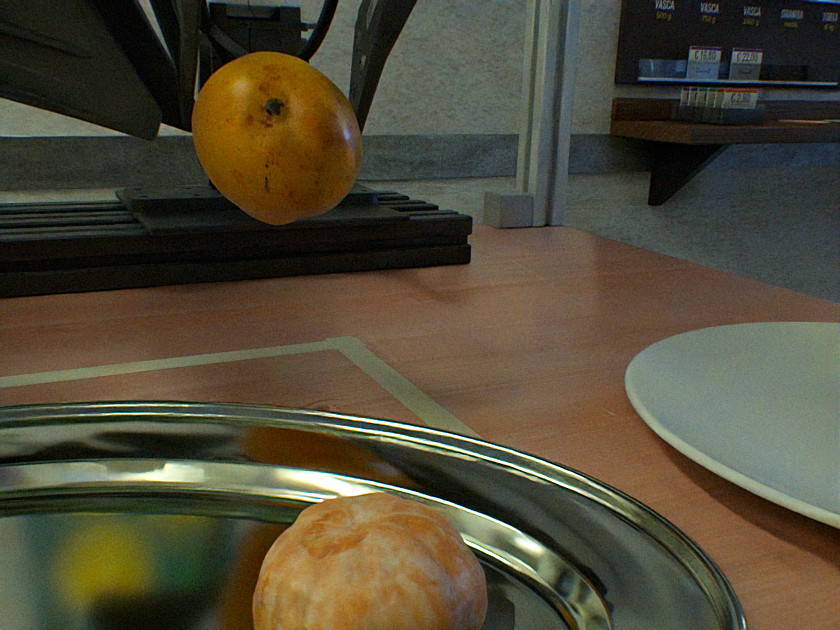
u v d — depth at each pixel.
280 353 0.475
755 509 0.316
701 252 2.174
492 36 1.752
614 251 0.786
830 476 0.326
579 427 0.386
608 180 1.983
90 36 0.315
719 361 0.437
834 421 0.382
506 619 0.246
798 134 1.848
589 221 1.990
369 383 0.433
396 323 0.539
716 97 1.835
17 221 0.623
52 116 1.433
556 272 0.694
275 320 0.538
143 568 0.264
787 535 0.299
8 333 0.497
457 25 1.712
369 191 0.719
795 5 2.062
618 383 0.443
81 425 0.333
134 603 0.246
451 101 1.750
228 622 0.239
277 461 0.316
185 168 1.545
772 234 2.271
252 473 0.315
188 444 0.325
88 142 1.462
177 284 0.617
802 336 0.472
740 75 2.038
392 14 0.351
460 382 0.438
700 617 0.224
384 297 0.601
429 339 0.508
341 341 0.498
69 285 0.585
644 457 0.357
